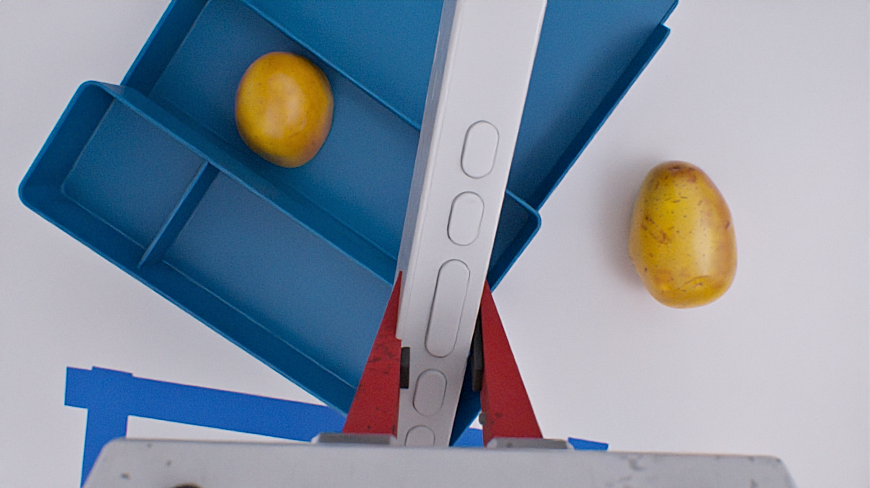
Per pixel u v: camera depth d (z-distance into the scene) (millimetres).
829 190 427
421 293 133
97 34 421
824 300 439
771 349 444
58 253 444
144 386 457
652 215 387
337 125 378
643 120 423
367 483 81
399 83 414
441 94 122
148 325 451
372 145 380
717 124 422
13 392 460
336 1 405
